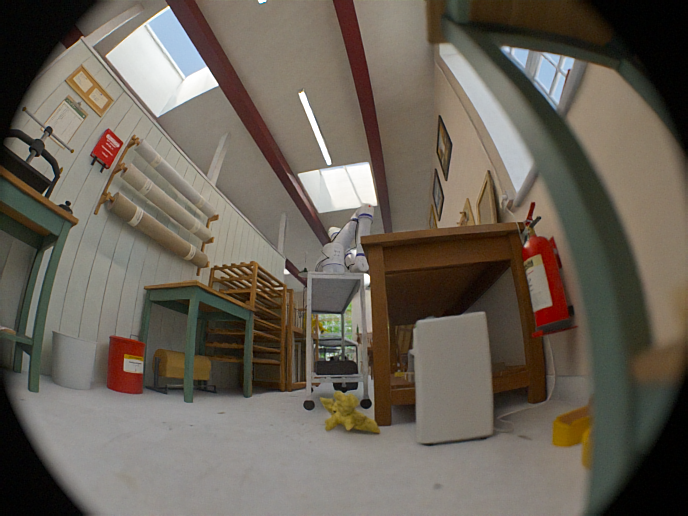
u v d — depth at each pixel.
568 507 0.167
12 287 0.583
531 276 0.842
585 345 0.647
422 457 0.555
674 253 0.270
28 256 0.692
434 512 0.277
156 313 1.679
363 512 0.306
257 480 0.417
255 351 2.724
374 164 3.345
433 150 3.193
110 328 1.231
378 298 1.192
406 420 1.055
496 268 1.403
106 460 0.292
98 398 0.726
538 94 0.210
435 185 3.447
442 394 0.687
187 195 1.992
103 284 1.223
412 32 1.747
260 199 4.265
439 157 2.845
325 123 2.878
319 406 1.607
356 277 1.785
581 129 0.543
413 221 5.031
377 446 0.699
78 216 1.036
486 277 1.601
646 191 0.339
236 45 1.795
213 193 2.548
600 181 0.158
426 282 1.428
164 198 1.671
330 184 4.916
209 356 2.122
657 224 0.318
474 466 0.429
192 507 0.253
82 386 0.756
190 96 2.311
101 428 0.441
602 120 0.432
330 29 1.752
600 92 0.395
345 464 0.551
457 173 2.278
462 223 2.307
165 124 2.527
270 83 2.287
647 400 0.079
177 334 1.873
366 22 1.682
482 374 0.669
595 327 0.146
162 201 1.662
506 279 1.445
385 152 3.349
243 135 2.945
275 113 2.682
